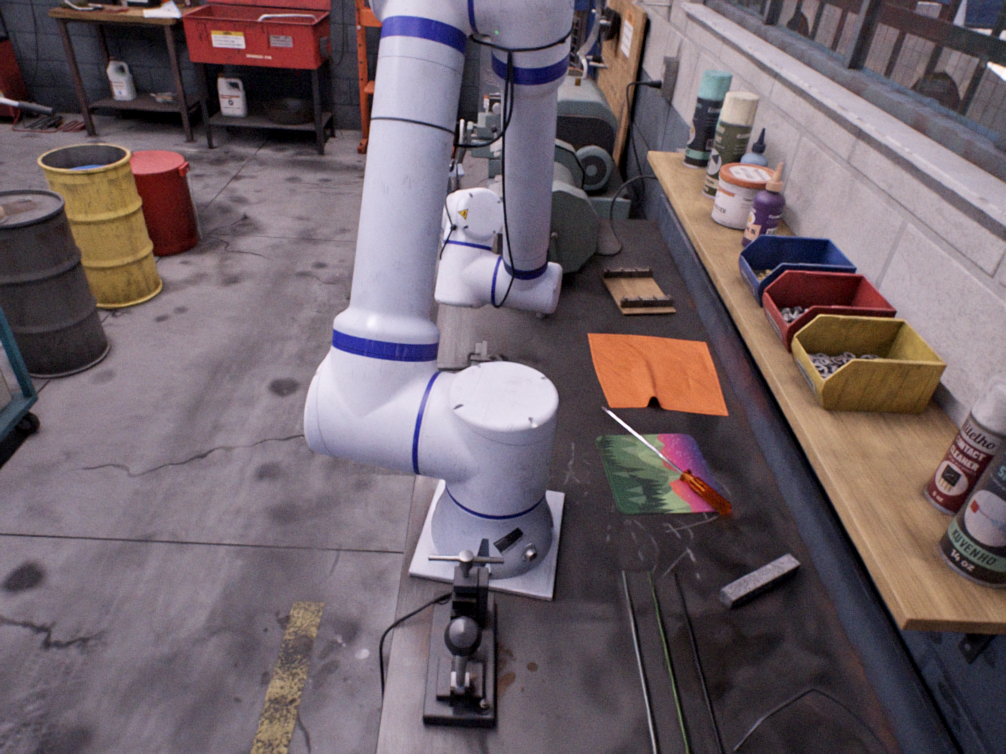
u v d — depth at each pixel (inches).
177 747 66.69
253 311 133.02
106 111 228.35
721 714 35.69
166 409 107.77
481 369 39.55
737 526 46.48
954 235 33.94
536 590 40.76
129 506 91.20
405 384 38.11
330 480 97.15
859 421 32.74
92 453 98.91
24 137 206.88
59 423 103.74
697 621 40.20
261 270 146.76
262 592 81.50
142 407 107.84
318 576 83.80
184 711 69.56
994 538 24.06
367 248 37.54
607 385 58.84
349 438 38.43
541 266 50.82
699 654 38.42
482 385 38.29
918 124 40.02
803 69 53.14
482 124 106.83
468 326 65.49
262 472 97.70
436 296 54.46
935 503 28.26
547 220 47.62
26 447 99.16
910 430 32.39
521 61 36.95
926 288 35.91
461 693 33.16
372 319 37.58
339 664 74.56
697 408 56.90
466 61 218.22
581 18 146.82
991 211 30.46
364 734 68.69
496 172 109.43
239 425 105.64
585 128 91.18
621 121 111.82
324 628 78.08
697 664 36.46
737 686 37.01
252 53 190.91
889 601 24.88
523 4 34.47
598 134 91.61
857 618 38.89
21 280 102.21
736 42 63.26
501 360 56.93
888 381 32.32
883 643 36.38
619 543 44.69
